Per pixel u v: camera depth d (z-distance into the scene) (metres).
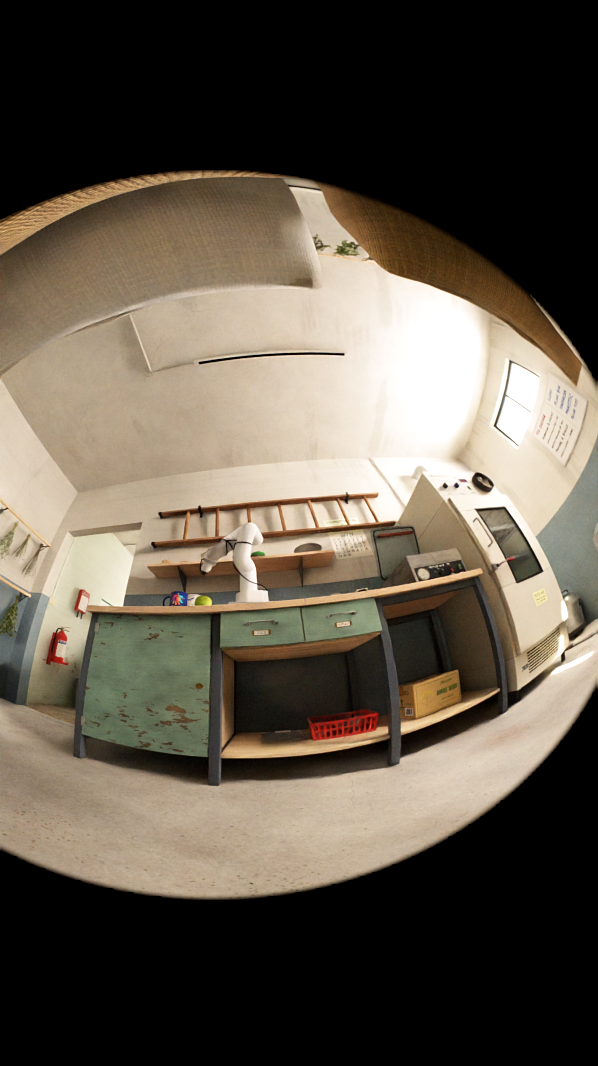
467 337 0.882
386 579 1.404
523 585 0.644
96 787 0.394
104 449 2.467
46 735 0.810
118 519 2.475
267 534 1.923
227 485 2.504
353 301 1.040
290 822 0.228
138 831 0.181
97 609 1.124
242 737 0.932
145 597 1.824
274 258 0.071
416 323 1.024
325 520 1.992
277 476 2.467
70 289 0.079
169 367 1.726
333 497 2.059
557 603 0.443
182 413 2.140
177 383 1.874
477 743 0.251
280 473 2.491
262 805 0.354
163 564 1.727
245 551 1.191
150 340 1.505
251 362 1.690
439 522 1.259
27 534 2.124
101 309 0.108
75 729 0.736
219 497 2.405
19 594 1.787
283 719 1.096
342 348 1.464
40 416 2.026
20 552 1.831
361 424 2.104
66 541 2.491
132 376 1.789
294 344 1.507
